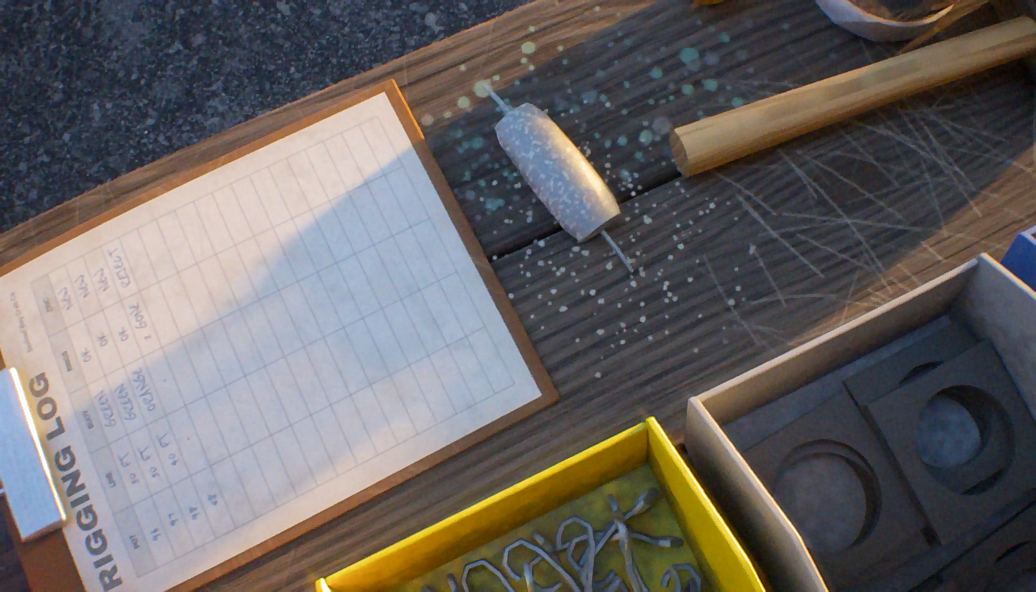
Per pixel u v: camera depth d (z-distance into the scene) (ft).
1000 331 1.357
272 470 1.423
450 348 1.478
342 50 4.922
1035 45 1.523
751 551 1.312
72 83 4.867
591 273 1.530
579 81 1.628
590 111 1.612
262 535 1.396
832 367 1.435
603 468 1.333
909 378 1.411
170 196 1.547
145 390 1.456
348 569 1.213
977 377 1.370
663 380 1.481
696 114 1.612
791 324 1.508
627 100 1.619
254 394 1.455
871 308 1.516
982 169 1.588
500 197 1.567
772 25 1.662
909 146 1.598
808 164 1.587
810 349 1.301
